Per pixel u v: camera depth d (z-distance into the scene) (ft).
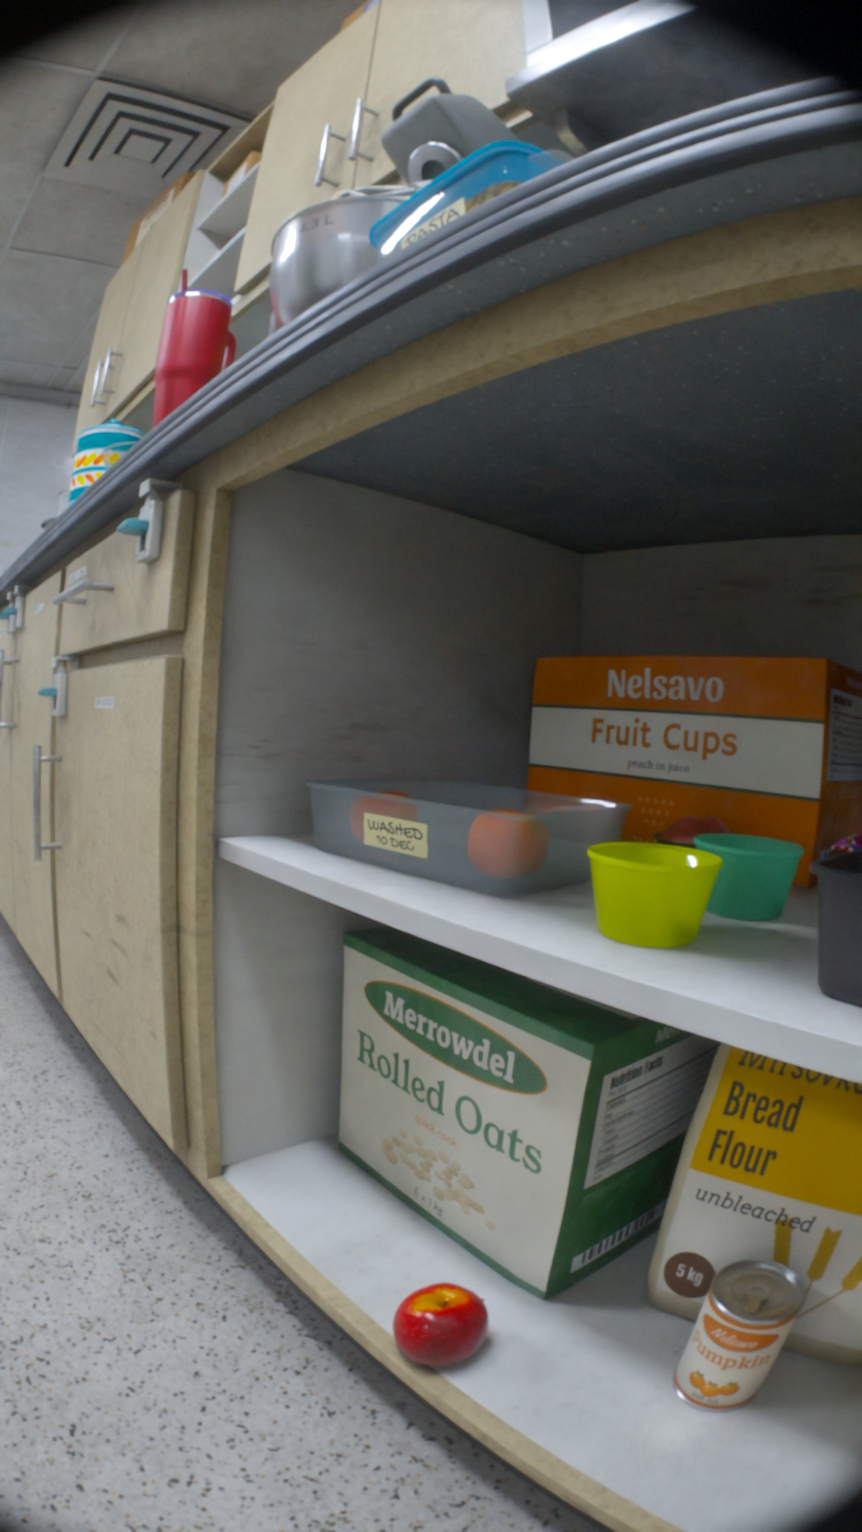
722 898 1.581
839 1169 1.407
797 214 0.723
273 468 1.942
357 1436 1.587
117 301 6.268
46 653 3.653
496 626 3.020
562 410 1.719
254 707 2.373
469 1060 2.053
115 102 4.705
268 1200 2.272
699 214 0.815
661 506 2.436
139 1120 3.396
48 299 8.999
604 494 2.392
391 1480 1.410
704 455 1.878
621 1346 1.567
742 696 2.086
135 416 6.029
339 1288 1.842
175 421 2.022
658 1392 1.364
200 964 2.285
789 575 2.551
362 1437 1.584
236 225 4.929
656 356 1.342
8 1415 1.380
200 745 2.213
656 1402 1.327
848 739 2.002
